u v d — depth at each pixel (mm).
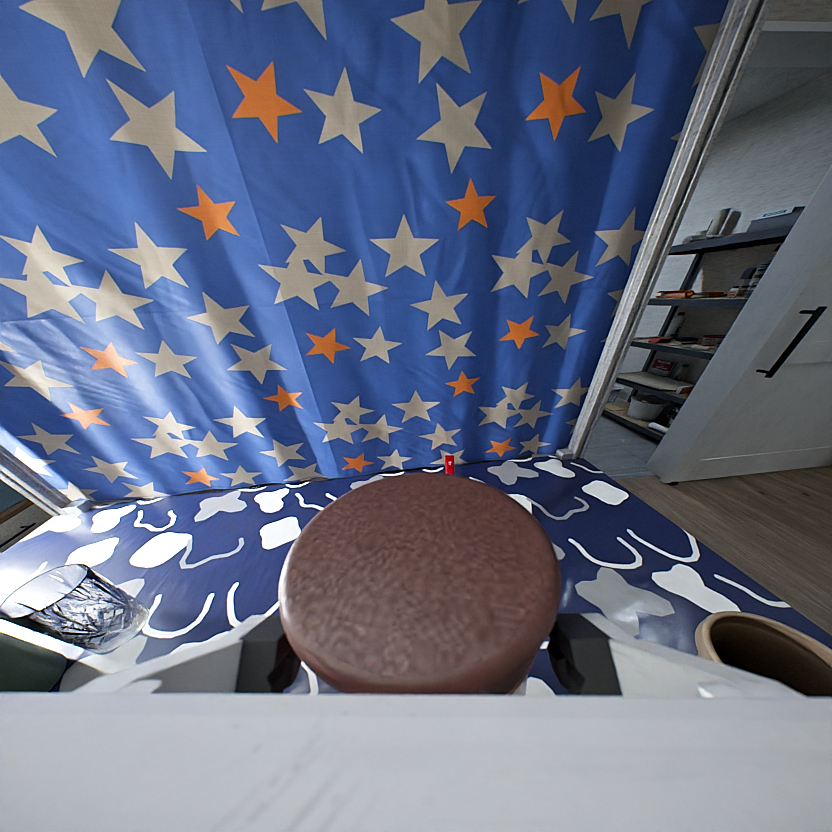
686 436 1535
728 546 1253
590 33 324
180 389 515
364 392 568
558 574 68
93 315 431
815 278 997
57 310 423
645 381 2151
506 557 72
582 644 63
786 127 1466
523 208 417
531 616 59
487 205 409
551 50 329
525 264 462
